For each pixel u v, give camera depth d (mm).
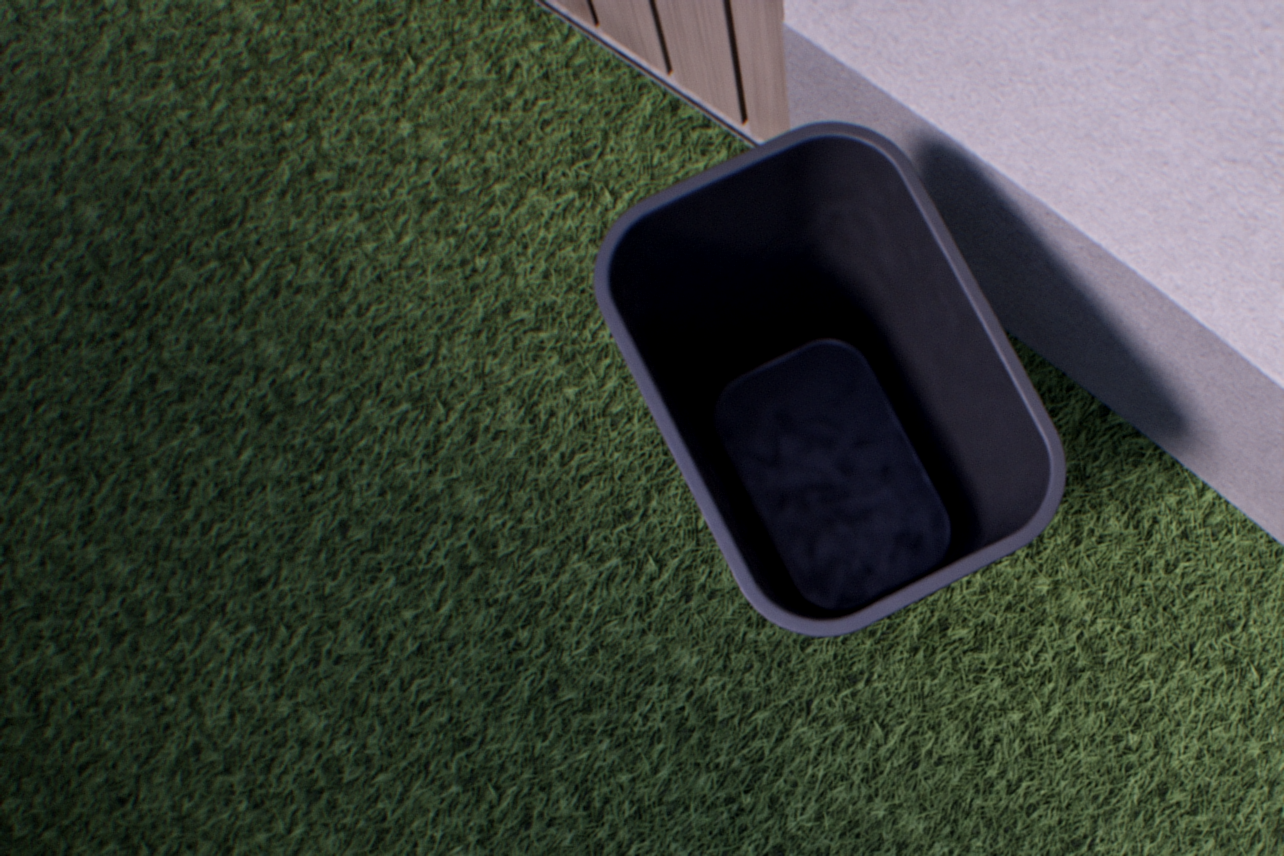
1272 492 1130
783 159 811
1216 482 1205
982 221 994
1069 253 948
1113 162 780
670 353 981
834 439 1178
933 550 1194
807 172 845
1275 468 1075
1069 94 734
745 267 948
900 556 1190
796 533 1178
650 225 807
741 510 1023
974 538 1069
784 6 844
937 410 1046
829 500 1180
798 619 814
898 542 1190
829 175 857
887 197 858
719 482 930
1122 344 1048
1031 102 771
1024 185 891
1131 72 670
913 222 837
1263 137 649
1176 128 696
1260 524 1229
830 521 1181
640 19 1023
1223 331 906
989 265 1072
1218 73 621
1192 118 676
